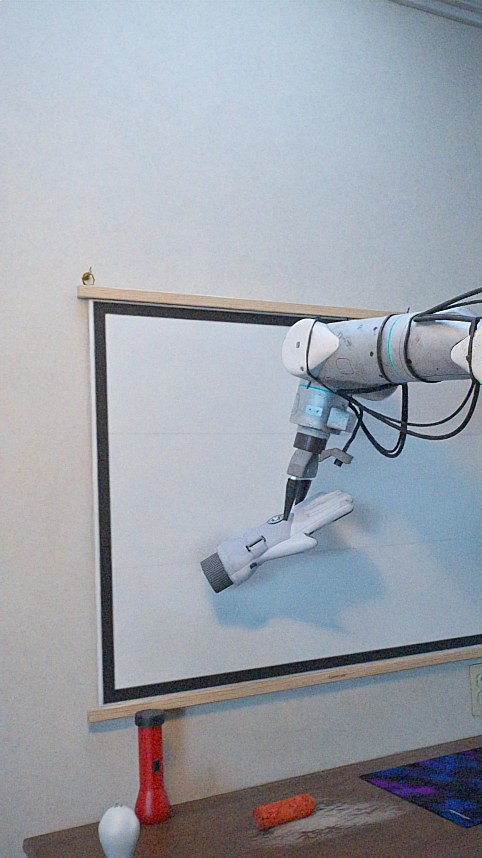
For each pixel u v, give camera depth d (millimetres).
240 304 1670
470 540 1905
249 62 1763
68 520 1491
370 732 1749
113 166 1595
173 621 1550
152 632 1528
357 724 1736
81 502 1505
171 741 1543
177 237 1645
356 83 1894
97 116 1589
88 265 1553
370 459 1795
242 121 1741
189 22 1703
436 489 1873
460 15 2045
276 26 1804
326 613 1707
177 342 1606
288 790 1552
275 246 1751
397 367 1235
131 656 1506
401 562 1808
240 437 1651
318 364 1348
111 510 1513
